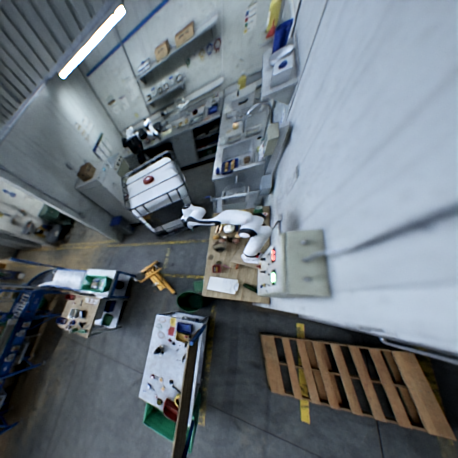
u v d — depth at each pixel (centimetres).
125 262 336.4
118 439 213.7
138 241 341.8
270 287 77.9
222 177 190.7
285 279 61.8
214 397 182.6
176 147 301.6
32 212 438.4
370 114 44.2
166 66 225.5
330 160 61.3
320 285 55.8
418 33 33.6
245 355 183.6
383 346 140.5
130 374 239.6
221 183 200.8
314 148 75.0
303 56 98.8
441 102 28.7
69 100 230.6
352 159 49.6
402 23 37.3
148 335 249.6
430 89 30.6
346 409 132.1
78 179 254.1
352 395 132.4
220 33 191.7
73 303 245.3
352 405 130.6
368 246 41.1
